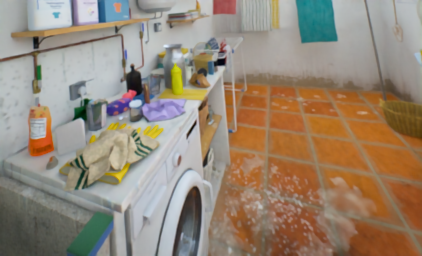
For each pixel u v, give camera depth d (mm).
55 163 760
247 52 3645
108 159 674
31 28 856
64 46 1075
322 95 2946
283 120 2409
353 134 2065
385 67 2901
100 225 549
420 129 1927
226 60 2340
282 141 2049
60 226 624
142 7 1598
